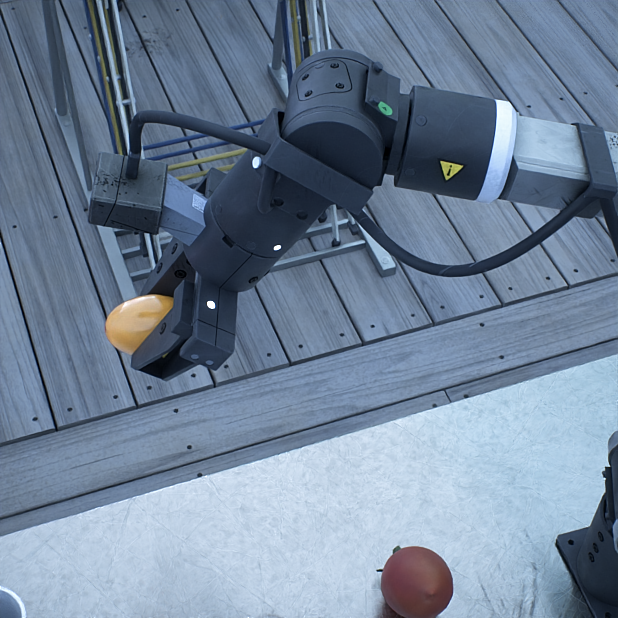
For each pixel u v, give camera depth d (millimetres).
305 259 2408
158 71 2809
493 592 1001
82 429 2142
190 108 2725
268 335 2294
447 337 2302
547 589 1004
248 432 2146
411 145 656
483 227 2498
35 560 1010
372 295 2367
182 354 718
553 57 2880
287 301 2352
